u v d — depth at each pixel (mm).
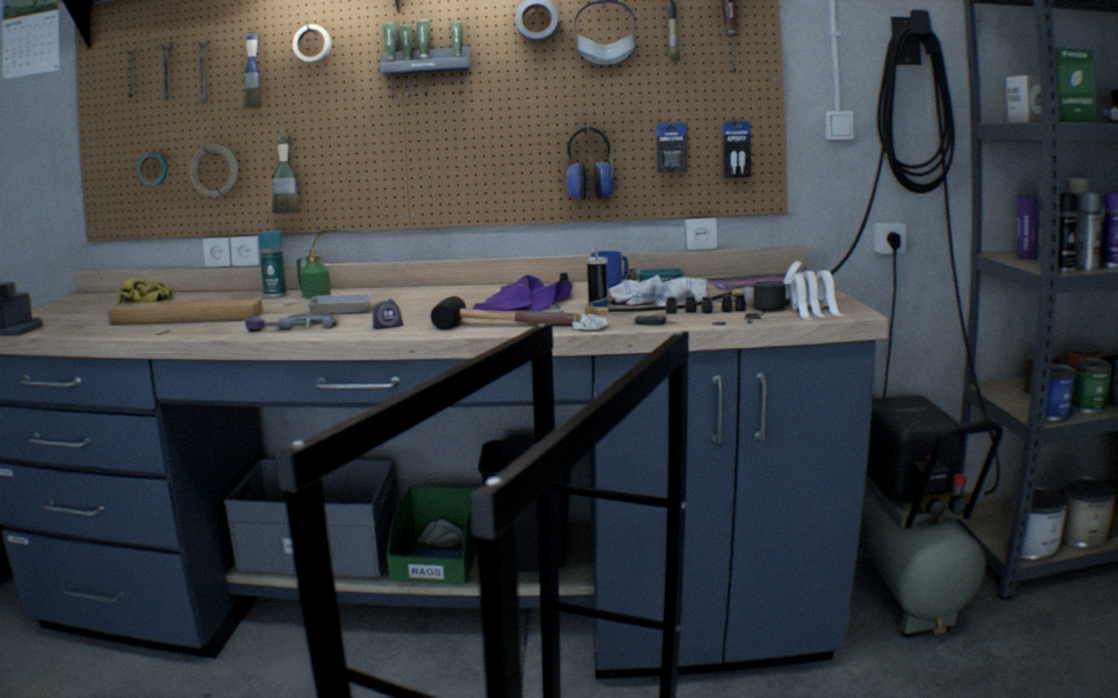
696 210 2198
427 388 970
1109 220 1722
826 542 1634
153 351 1719
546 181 2230
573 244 2265
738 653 1681
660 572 1677
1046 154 1688
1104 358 2055
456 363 1669
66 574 1838
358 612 2146
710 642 1685
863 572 2114
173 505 1789
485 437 2350
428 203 2268
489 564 663
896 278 2183
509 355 1154
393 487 2284
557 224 2264
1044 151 1697
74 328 1849
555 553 1309
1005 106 2094
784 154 2158
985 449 2204
